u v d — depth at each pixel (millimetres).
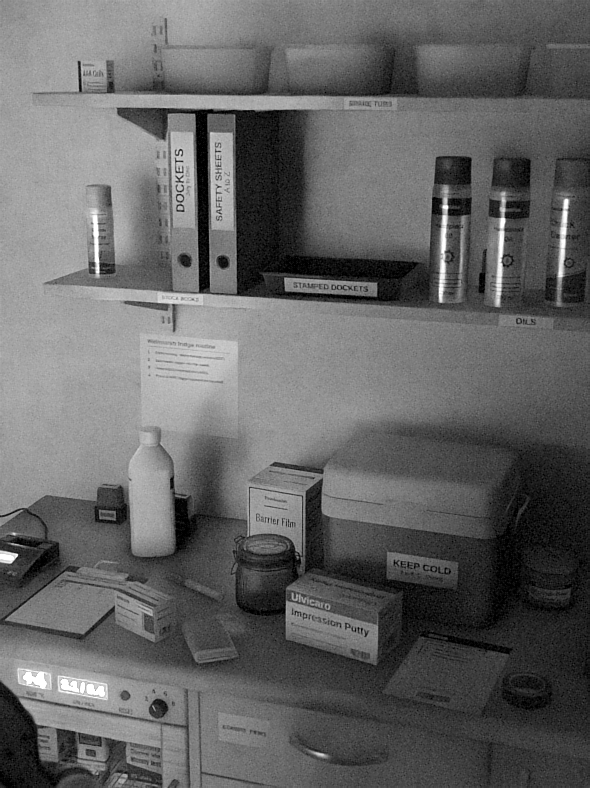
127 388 2304
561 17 1867
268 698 1687
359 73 1992
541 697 1620
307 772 1726
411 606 1888
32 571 2018
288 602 1799
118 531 2243
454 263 1843
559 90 1899
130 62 2114
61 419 2372
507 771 1621
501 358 2052
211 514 2324
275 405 2214
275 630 1850
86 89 1985
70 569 2065
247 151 1903
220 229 1898
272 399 2212
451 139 1974
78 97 1905
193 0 2047
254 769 1754
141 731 1851
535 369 2039
